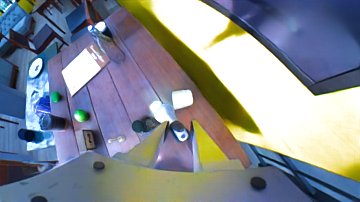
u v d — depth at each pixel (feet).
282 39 0.254
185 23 1.461
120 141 1.173
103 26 2.268
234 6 0.545
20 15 11.157
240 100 0.845
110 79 1.914
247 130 0.725
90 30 1.546
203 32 1.160
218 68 1.158
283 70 0.281
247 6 0.445
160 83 1.481
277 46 0.292
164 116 0.491
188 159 0.716
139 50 1.971
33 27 11.932
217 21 0.856
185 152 0.790
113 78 1.899
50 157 3.316
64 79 2.368
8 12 10.897
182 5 1.289
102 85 1.914
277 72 0.331
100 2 8.188
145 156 0.188
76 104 1.905
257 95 0.551
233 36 0.727
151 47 1.886
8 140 4.624
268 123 0.375
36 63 4.946
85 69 2.266
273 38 0.314
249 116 0.685
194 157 0.171
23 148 3.986
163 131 0.308
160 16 2.207
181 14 1.432
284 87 0.263
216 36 0.962
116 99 1.652
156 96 1.402
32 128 2.963
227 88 1.087
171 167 0.743
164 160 0.840
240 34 0.640
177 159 0.778
